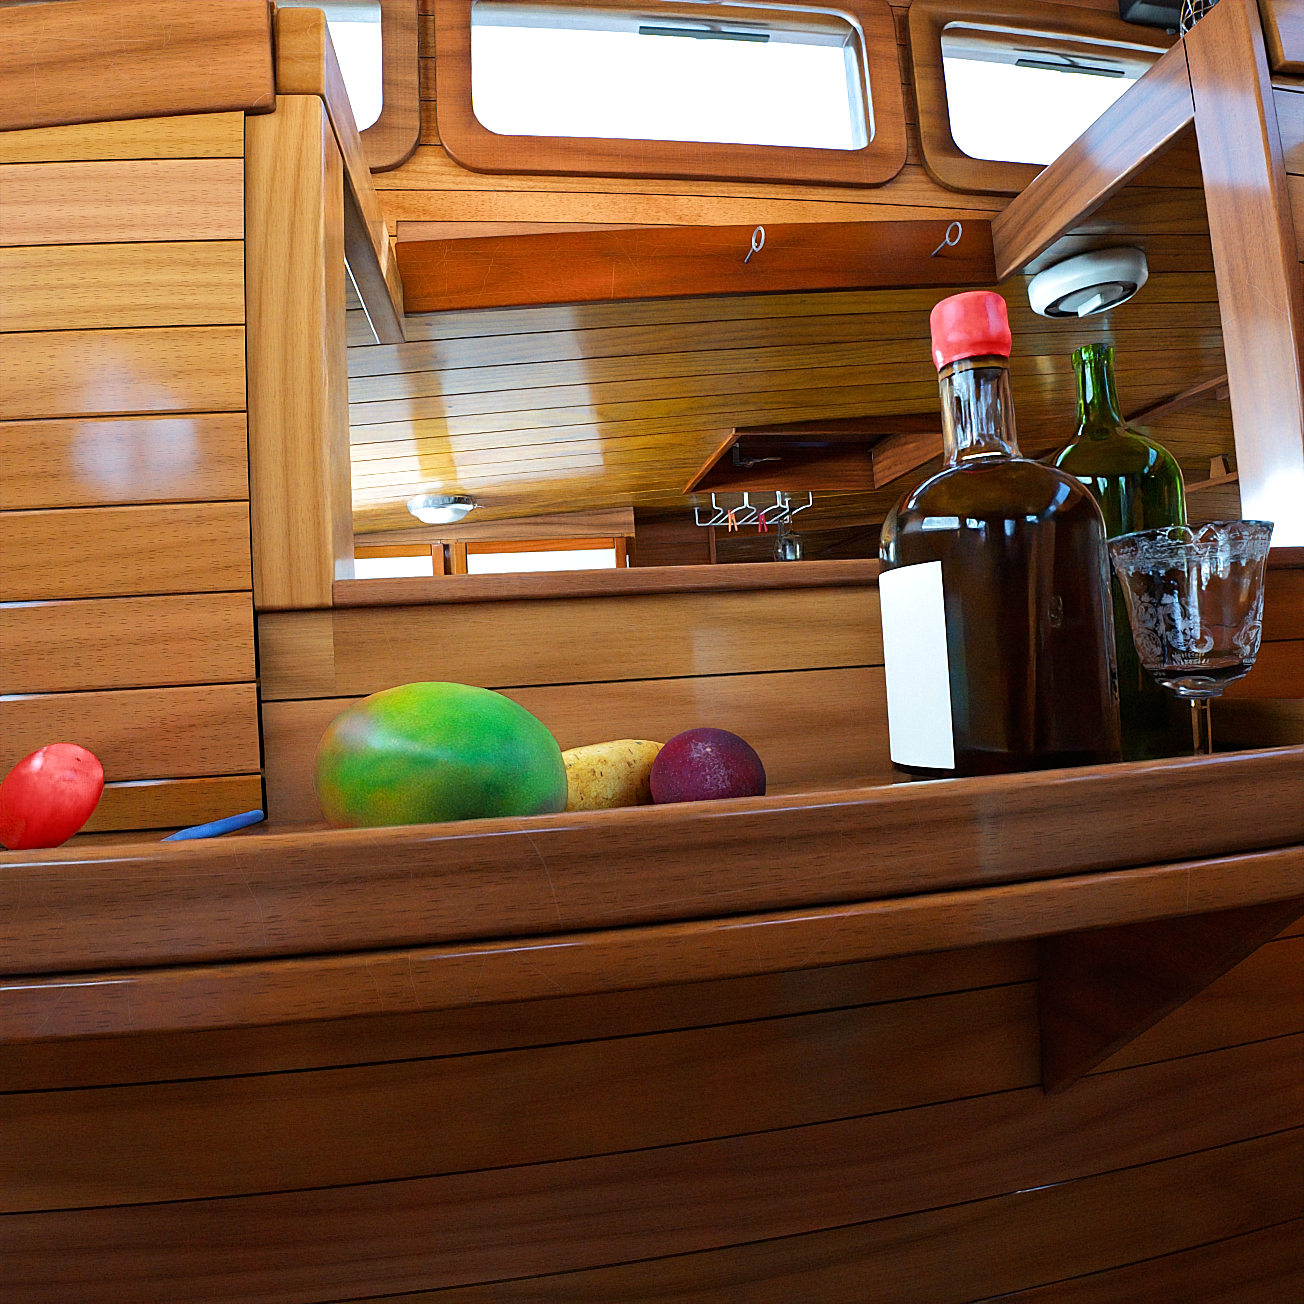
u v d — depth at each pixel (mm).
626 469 2076
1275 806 324
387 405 1394
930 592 377
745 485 2435
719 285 1099
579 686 611
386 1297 575
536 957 278
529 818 284
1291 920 438
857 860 297
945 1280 638
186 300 567
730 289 1101
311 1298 567
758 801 295
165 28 566
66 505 550
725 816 290
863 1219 630
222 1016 262
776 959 290
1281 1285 686
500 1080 592
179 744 557
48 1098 545
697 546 2797
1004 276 1149
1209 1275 675
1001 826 306
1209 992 682
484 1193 588
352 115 706
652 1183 606
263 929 266
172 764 555
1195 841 318
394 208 1041
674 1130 610
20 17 550
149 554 558
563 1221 596
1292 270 712
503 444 1718
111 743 550
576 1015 603
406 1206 579
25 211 552
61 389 552
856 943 295
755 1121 619
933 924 299
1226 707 647
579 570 608
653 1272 604
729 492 2431
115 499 555
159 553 559
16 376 548
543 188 1071
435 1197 583
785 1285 619
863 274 1131
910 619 388
